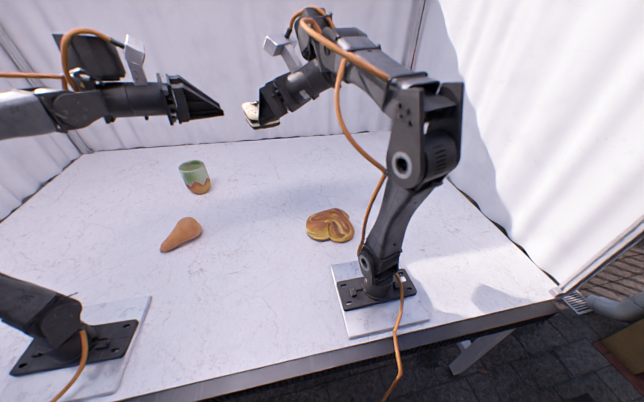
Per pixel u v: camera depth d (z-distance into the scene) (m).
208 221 0.784
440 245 0.725
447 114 0.304
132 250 0.687
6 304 0.348
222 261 0.664
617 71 0.481
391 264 0.512
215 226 0.767
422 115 0.271
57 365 0.449
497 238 0.752
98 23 0.867
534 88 0.639
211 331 0.523
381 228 0.432
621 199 0.492
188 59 0.985
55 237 0.718
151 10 0.873
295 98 0.518
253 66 1.055
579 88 0.537
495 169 0.791
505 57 0.699
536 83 0.632
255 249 0.699
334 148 1.201
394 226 0.420
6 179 0.807
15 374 0.438
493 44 0.730
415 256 0.691
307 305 0.572
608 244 0.498
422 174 0.299
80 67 0.386
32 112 0.335
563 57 0.564
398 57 1.154
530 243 0.700
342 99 1.222
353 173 1.026
